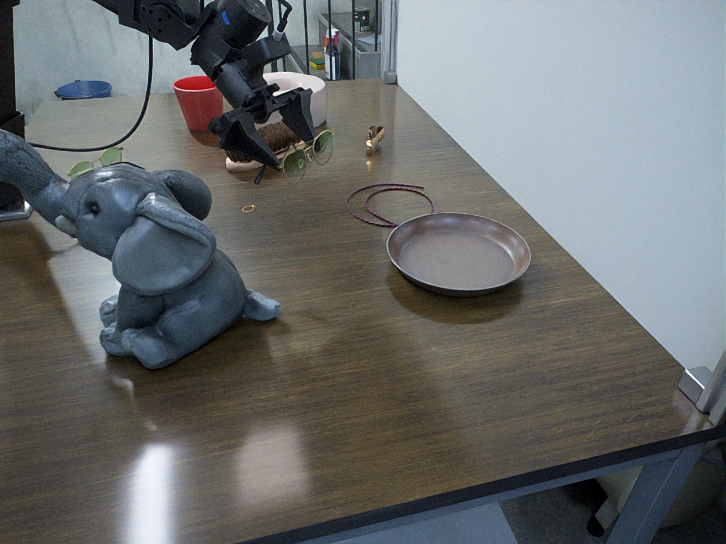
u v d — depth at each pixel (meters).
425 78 1.330
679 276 0.647
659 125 0.643
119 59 3.394
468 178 1.065
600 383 0.639
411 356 0.673
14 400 0.613
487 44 1.011
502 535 1.101
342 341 0.693
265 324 0.718
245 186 1.032
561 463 0.552
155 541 0.485
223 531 0.493
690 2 0.578
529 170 0.933
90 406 0.607
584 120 0.774
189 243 0.589
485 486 0.539
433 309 0.745
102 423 0.588
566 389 0.631
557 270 0.821
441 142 1.207
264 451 0.561
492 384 0.637
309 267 0.822
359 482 0.533
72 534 0.490
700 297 0.621
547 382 0.640
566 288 0.785
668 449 0.591
